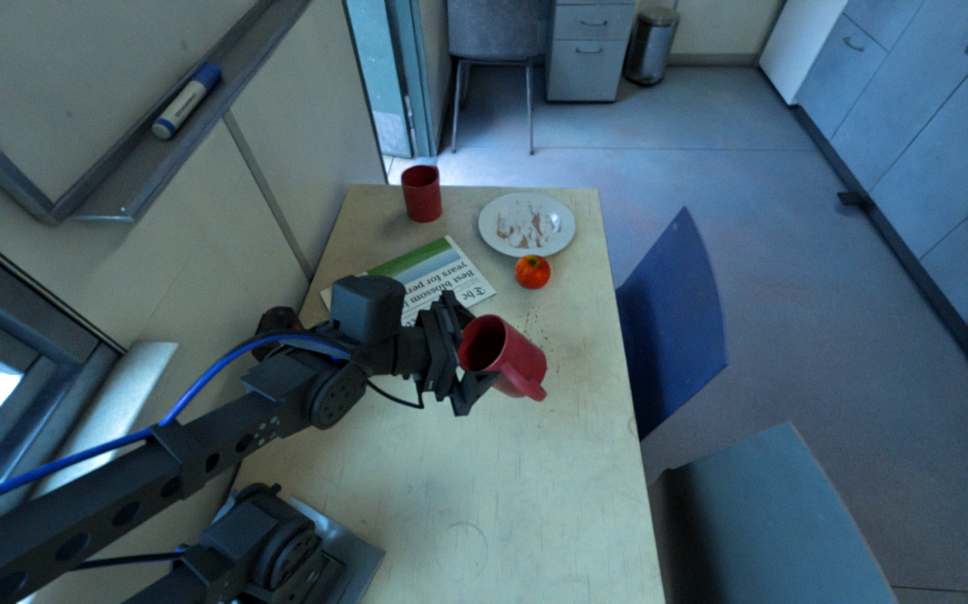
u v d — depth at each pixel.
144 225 0.485
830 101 2.196
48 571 0.235
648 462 1.355
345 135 1.064
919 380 1.501
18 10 0.341
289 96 0.791
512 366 0.512
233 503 0.432
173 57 0.499
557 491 0.615
